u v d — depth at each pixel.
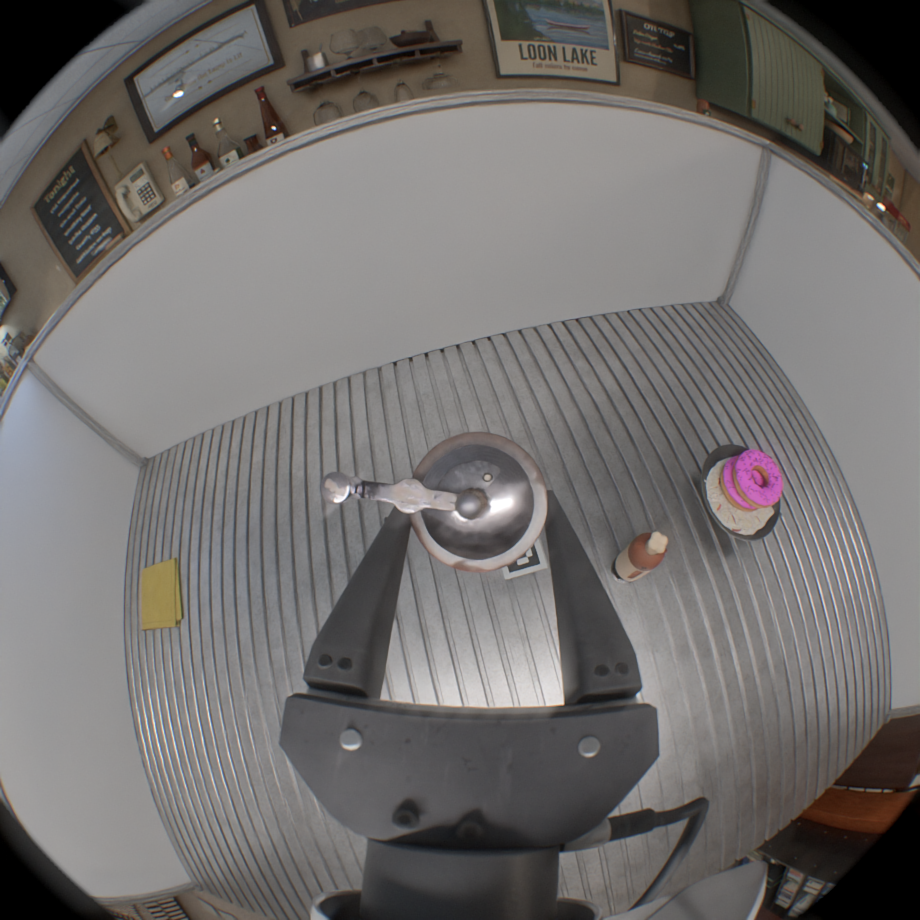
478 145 0.422
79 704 0.333
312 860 0.337
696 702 0.411
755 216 0.514
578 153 0.443
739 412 0.636
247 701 0.515
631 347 0.746
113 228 0.727
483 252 0.617
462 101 0.335
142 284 0.438
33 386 0.404
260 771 0.439
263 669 0.536
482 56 0.614
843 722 0.261
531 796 0.060
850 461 0.476
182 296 0.504
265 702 0.506
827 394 0.517
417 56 0.507
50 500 0.452
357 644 0.102
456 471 0.159
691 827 0.052
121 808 0.243
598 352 0.763
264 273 0.537
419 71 0.654
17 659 0.206
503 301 0.731
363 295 0.645
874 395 0.361
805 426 0.583
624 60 0.556
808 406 0.596
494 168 0.464
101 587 0.564
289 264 0.540
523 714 0.081
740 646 0.433
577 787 0.061
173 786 0.397
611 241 0.622
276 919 0.210
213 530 0.685
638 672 0.089
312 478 0.705
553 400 0.721
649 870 0.261
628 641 0.098
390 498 0.148
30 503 0.382
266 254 0.506
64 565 0.457
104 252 0.782
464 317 0.751
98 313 0.427
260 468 0.739
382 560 0.134
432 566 0.603
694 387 0.675
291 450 0.759
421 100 0.325
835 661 0.344
